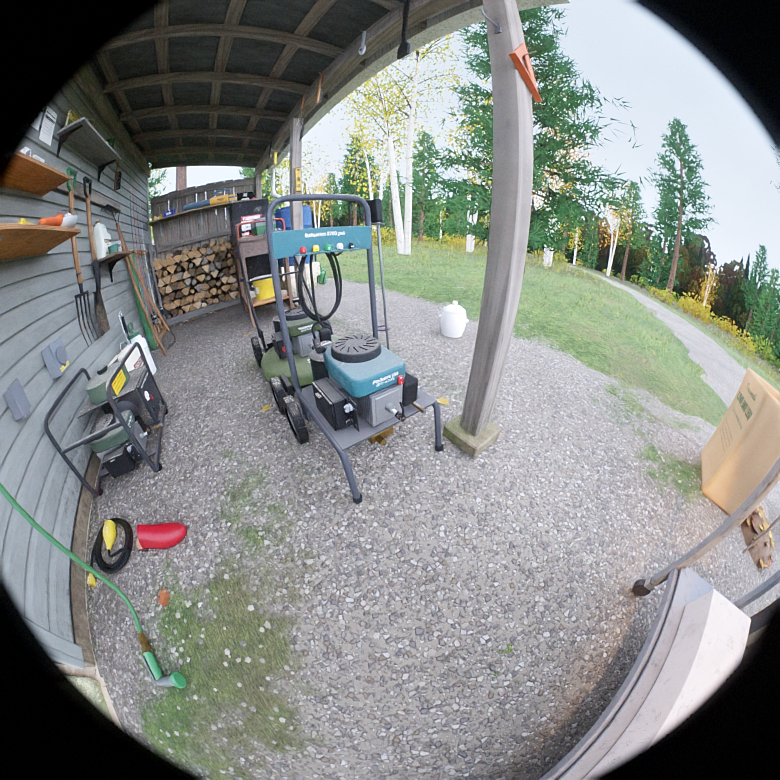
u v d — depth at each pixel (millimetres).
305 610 441
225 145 1743
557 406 1191
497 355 751
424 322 2221
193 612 336
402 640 391
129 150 739
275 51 505
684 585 180
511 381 1400
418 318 2311
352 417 708
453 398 1255
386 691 267
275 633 366
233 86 744
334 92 1039
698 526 405
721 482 421
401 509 738
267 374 1203
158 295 2222
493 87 348
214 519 621
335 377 730
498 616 426
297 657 321
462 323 1866
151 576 365
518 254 596
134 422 725
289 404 872
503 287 646
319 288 3568
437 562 583
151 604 287
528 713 156
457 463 901
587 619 343
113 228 938
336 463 893
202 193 2227
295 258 1699
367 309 2548
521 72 270
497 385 855
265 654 307
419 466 892
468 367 1532
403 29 309
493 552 595
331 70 707
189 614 325
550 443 966
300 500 744
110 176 635
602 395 1273
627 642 219
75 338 584
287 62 642
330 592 496
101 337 886
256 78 713
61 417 399
